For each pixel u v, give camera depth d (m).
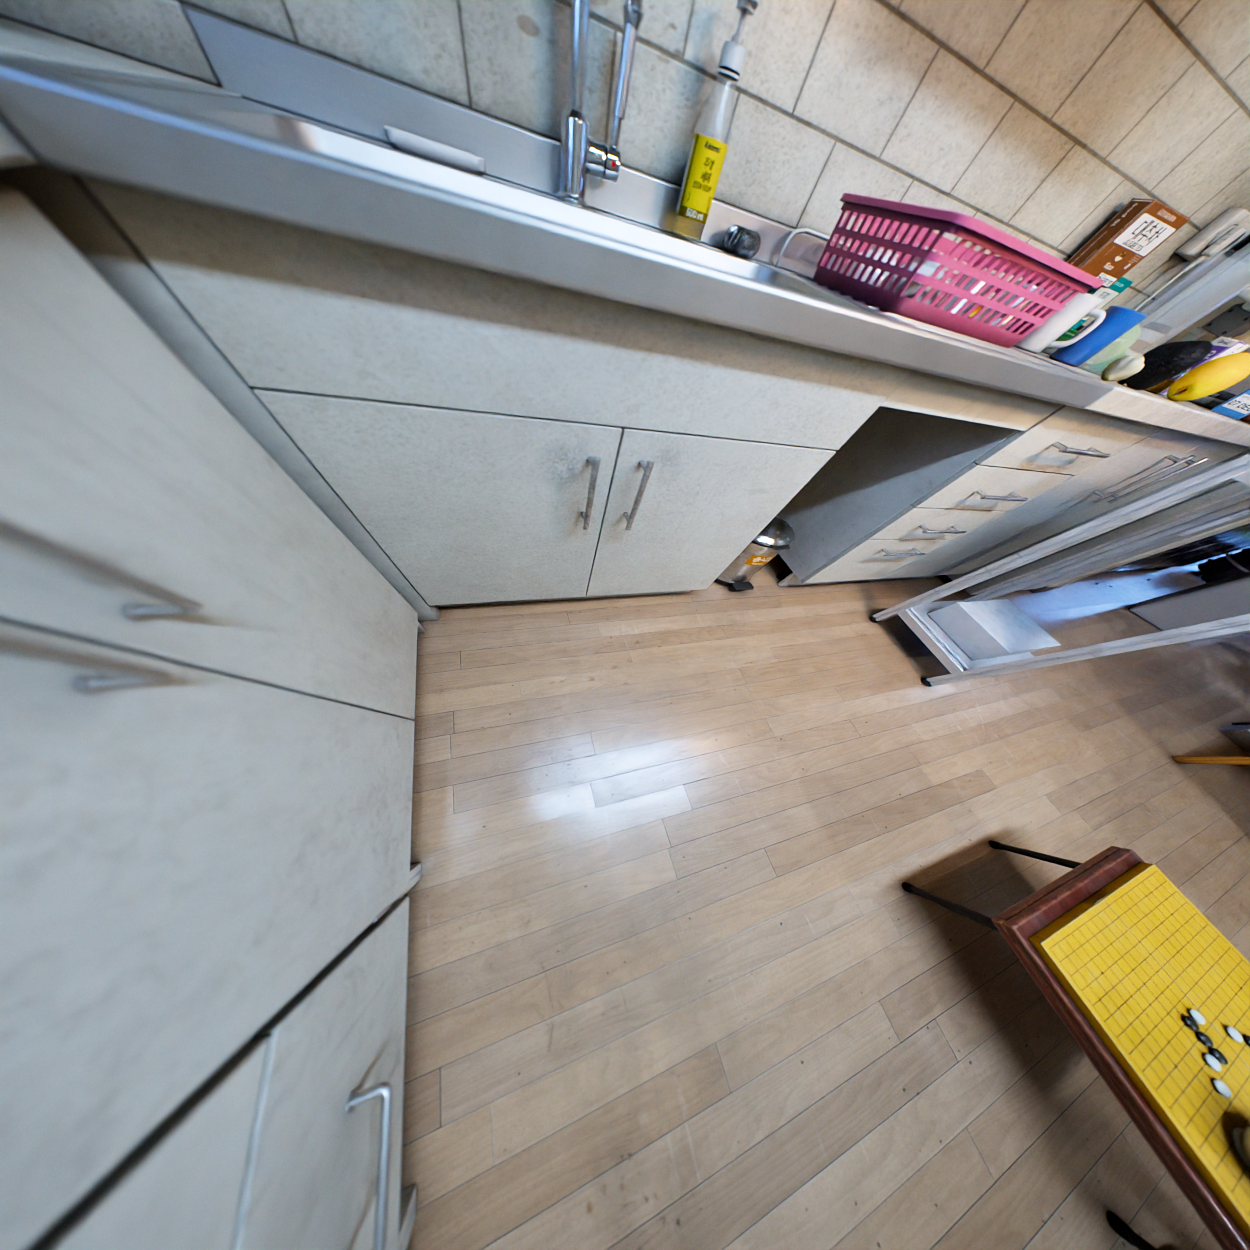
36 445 0.186
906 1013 0.627
